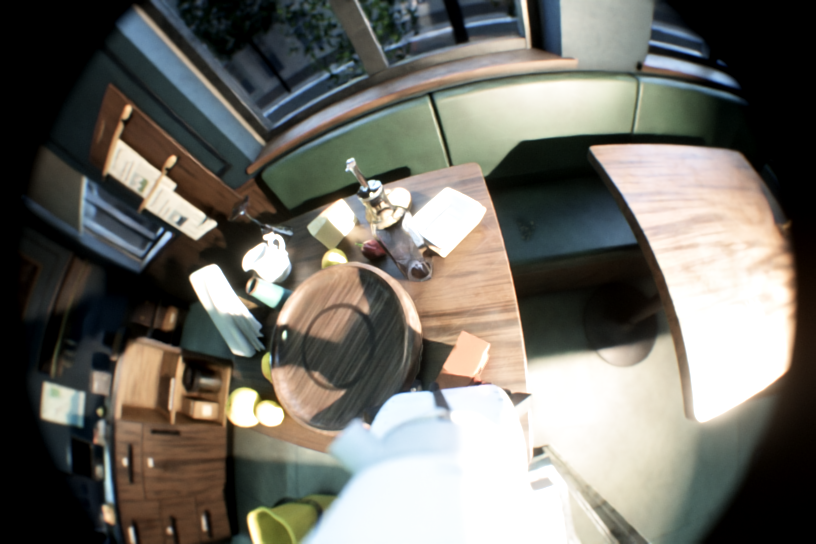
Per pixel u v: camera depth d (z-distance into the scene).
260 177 0.846
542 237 0.652
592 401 0.739
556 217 0.657
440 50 0.543
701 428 0.416
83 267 1.056
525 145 0.610
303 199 0.855
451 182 0.486
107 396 0.673
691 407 0.163
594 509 0.245
